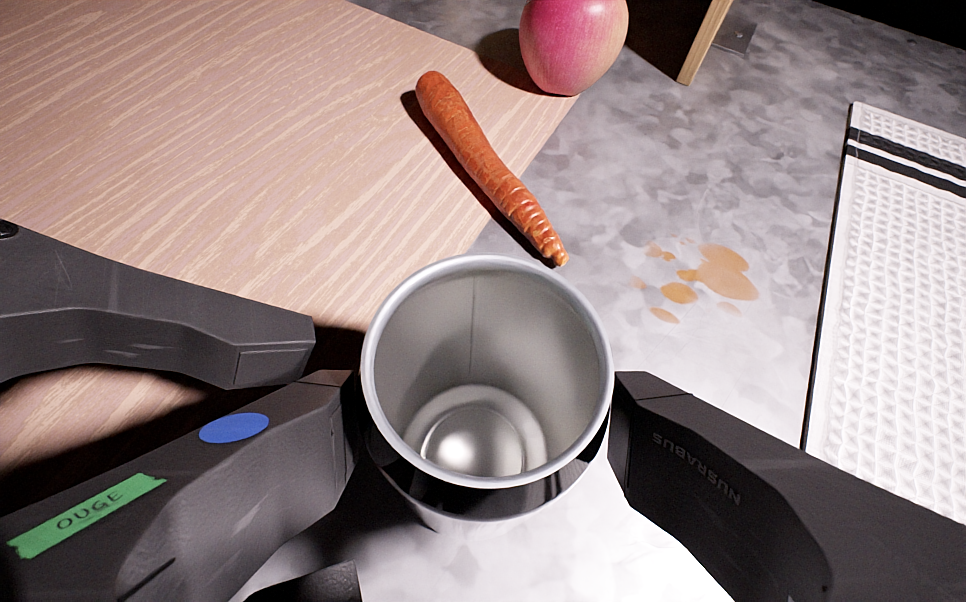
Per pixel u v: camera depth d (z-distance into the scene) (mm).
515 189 261
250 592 172
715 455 82
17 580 51
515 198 259
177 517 66
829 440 219
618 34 298
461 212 275
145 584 58
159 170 271
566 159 308
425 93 293
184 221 254
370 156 292
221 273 240
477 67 351
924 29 1557
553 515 194
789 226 294
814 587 58
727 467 79
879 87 386
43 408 198
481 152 274
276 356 126
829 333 250
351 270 247
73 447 191
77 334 109
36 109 288
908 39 433
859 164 327
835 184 318
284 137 294
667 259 270
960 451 222
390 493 193
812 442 218
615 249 271
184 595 68
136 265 238
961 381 242
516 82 345
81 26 335
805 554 61
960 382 242
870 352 246
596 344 108
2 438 191
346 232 260
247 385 134
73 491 66
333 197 272
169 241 247
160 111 297
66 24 334
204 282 236
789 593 65
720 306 257
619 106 342
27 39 322
